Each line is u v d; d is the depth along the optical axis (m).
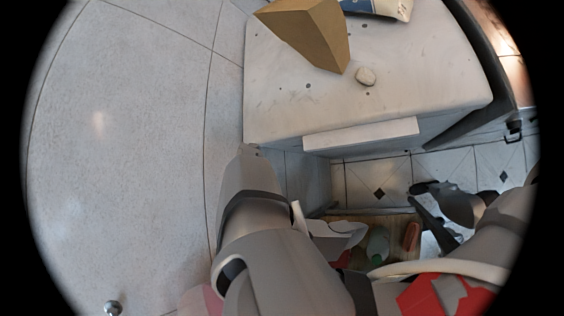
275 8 0.197
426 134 0.422
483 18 0.110
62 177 0.123
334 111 0.319
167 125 0.300
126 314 0.141
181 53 0.329
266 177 0.111
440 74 0.202
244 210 0.086
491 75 0.143
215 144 0.401
